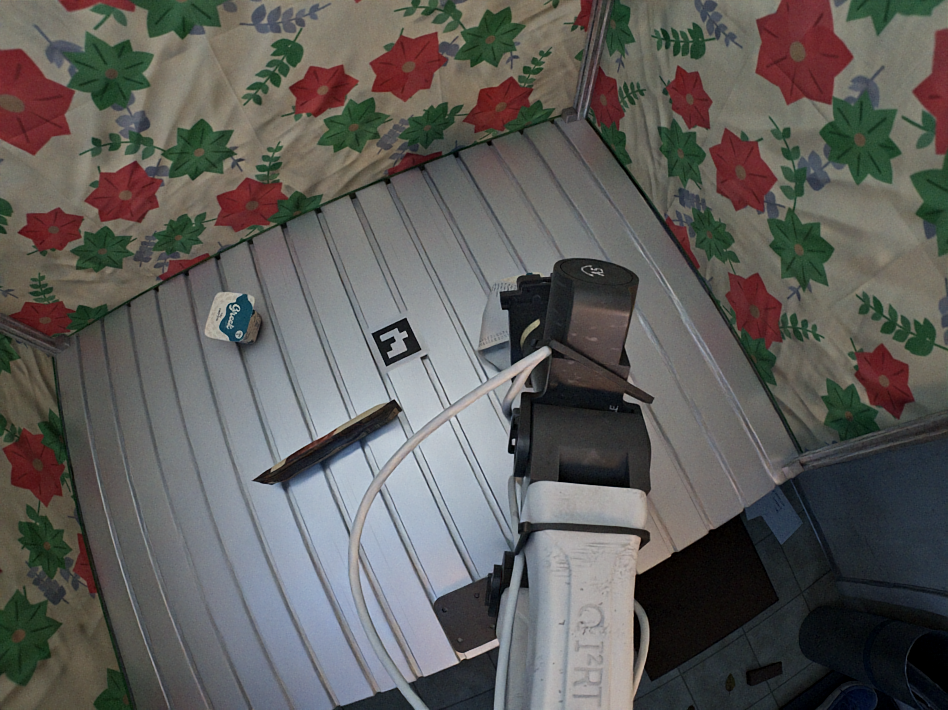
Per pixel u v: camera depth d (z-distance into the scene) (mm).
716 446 601
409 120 635
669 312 654
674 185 634
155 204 540
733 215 549
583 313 299
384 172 707
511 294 428
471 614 528
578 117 751
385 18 474
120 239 553
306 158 610
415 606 540
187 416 608
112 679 475
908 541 963
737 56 422
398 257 680
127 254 582
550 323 337
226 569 547
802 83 367
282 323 650
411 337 643
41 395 575
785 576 1312
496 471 590
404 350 637
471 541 564
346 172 670
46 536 483
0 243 446
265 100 498
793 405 577
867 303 405
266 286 668
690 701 1201
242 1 379
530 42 592
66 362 631
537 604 232
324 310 655
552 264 676
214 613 528
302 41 453
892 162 319
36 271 507
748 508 1382
